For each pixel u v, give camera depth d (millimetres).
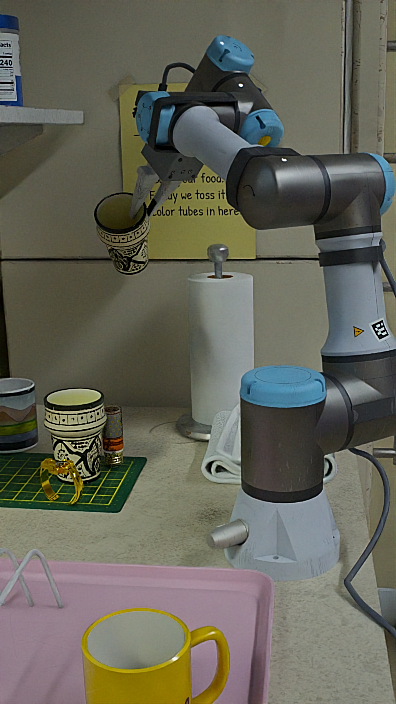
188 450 1212
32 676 705
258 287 1360
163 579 847
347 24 1248
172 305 1385
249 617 786
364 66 1250
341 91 1264
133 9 1267
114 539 952
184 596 824
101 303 1399
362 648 741
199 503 1040
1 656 733
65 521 998
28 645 749
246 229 1334
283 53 1259
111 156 1331
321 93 1268
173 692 577
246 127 1019
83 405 1057
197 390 1272
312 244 1331
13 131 1210
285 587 844
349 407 868
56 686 692
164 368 1416
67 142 1334
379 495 2232
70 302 1405
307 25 1244
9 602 819
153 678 564
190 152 963
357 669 712
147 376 1424
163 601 816
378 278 903
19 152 1347
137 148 1320
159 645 637
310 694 681
